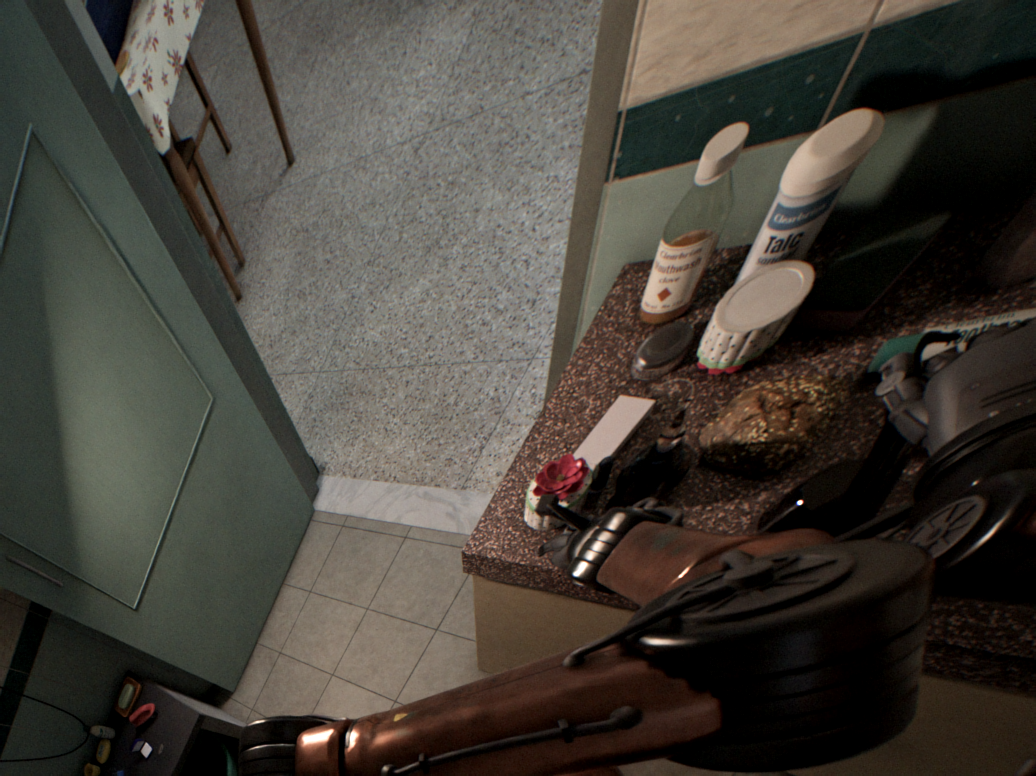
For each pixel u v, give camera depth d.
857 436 0.467
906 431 0.300
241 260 2.085
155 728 1.467
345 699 1.616
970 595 0.244
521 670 0.269
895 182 0.442
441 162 1.556
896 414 0.307
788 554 0.201
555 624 0.797
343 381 1.728
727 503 0.522
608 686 0.218
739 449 0.506
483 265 1.443
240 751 0.420
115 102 0.789
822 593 0.169
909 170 0.432
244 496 1.431
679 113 0.465
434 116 1.585
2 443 0.876
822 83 0.411
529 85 1.401
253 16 1.602
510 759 0.255
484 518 0.681
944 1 0.354
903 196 0.447
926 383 0.312
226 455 1.300
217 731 1.576
